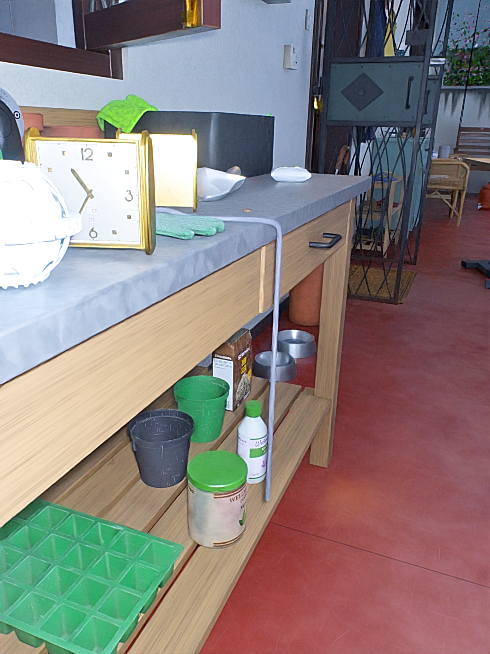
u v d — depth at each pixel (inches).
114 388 18.28
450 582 45.78
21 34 261.12
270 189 38.81
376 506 54.63
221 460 37.70
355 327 103.67
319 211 34.93
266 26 80.34
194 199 27.23
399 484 58.12
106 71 49.17
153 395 20.89
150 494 42.02
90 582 31.84
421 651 39.71
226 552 36.54
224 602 33.32
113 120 41.49
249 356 56.12
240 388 55.01
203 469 36.67
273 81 86.35
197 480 35.52
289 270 34.79
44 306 13.09
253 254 28.76
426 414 72.58
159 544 34.64
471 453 64.10
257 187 39.86
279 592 44.28
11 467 14.30
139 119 41.65
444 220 230.54
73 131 33.94
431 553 48.82
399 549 49.16
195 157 26.52
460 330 103.59
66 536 34.86
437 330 103.27
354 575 46.17
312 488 57.06
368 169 177.84
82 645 28.72
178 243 20.42
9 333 11.67
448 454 63.76
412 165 103.42
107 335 17.43
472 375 84.60
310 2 97.33
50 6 275.36
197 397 51.65
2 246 13.12
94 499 41.32
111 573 33.88
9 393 13.82
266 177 47.87
